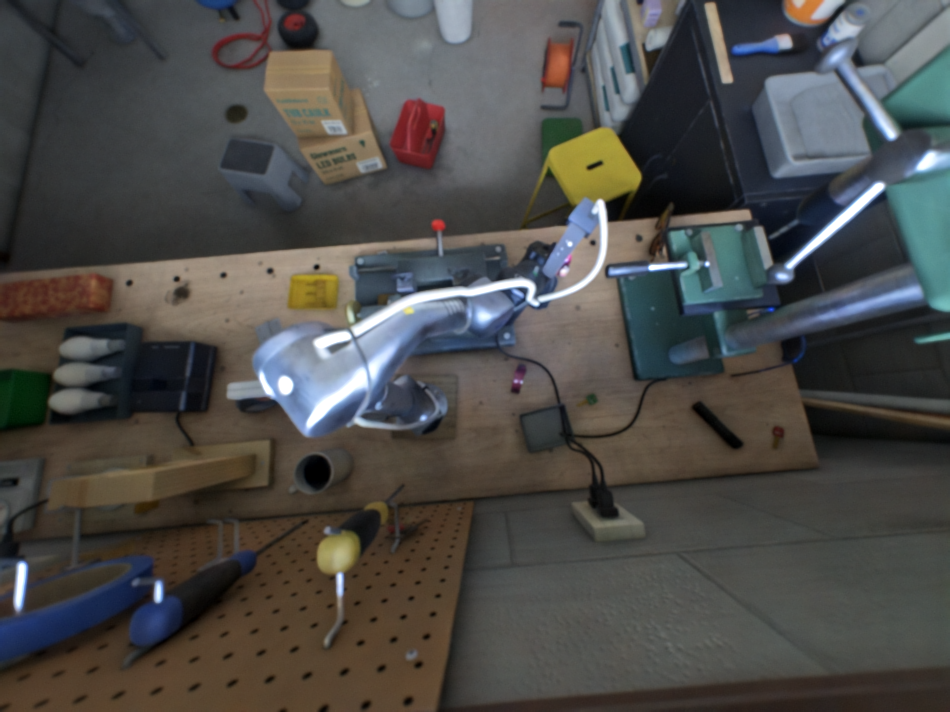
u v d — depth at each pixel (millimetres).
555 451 675
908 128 266
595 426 683
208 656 229
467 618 279
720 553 352
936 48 754
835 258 1007
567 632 251
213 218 1806
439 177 1835
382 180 1836
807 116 845
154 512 664
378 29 2044
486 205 1796
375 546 400
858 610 249
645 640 236
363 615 259
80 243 1787
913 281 289
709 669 207
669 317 696
